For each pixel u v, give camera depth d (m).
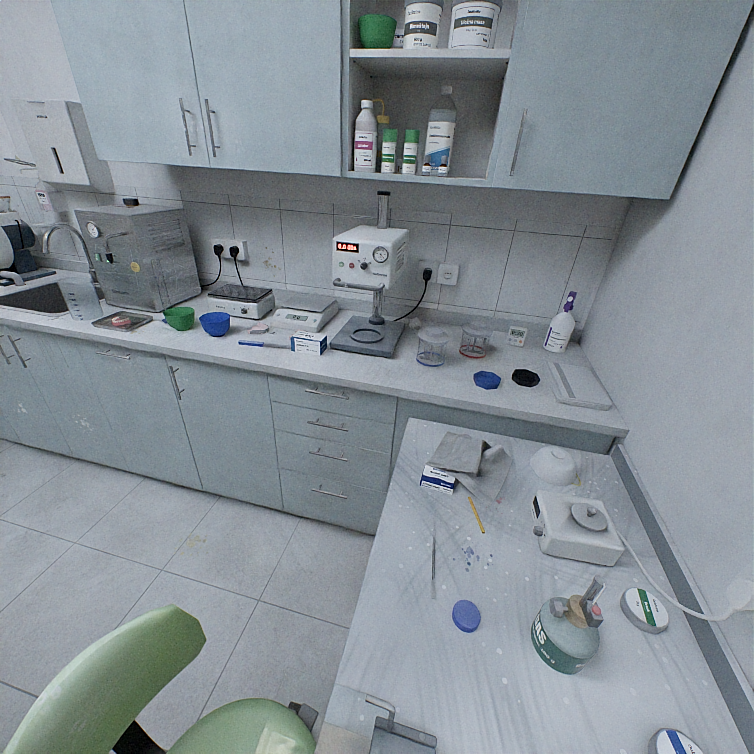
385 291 1.638
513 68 0.942
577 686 0.578
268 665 1.232
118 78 1.173
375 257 1.106
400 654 0.603
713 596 0.646
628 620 0.669
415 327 1.539
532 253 1.413
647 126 0.919
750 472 0.616
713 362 0.745
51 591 1.399
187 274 1.673
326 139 1.112
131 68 1.149
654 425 0.906
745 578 0.546
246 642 1.287
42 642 1.255
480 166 1.300
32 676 1.173
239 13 1.010
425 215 1.440
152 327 1.431
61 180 1.629
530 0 0.860
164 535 1.629
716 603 0.637
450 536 0.802
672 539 0.768
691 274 0.865
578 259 1.384
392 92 1.256
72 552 1.538
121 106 1.214
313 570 1.527
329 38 0.989
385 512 0.848
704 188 0.873
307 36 0.998
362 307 1.690
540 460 0.971
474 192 1.362
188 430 1.542
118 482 1.874
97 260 1.468
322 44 0.999
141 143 1.260
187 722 1.098
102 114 1.243
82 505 1.742
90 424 1.699
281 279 1.737
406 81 1.232
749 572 0.541
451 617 0.657
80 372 1.527
